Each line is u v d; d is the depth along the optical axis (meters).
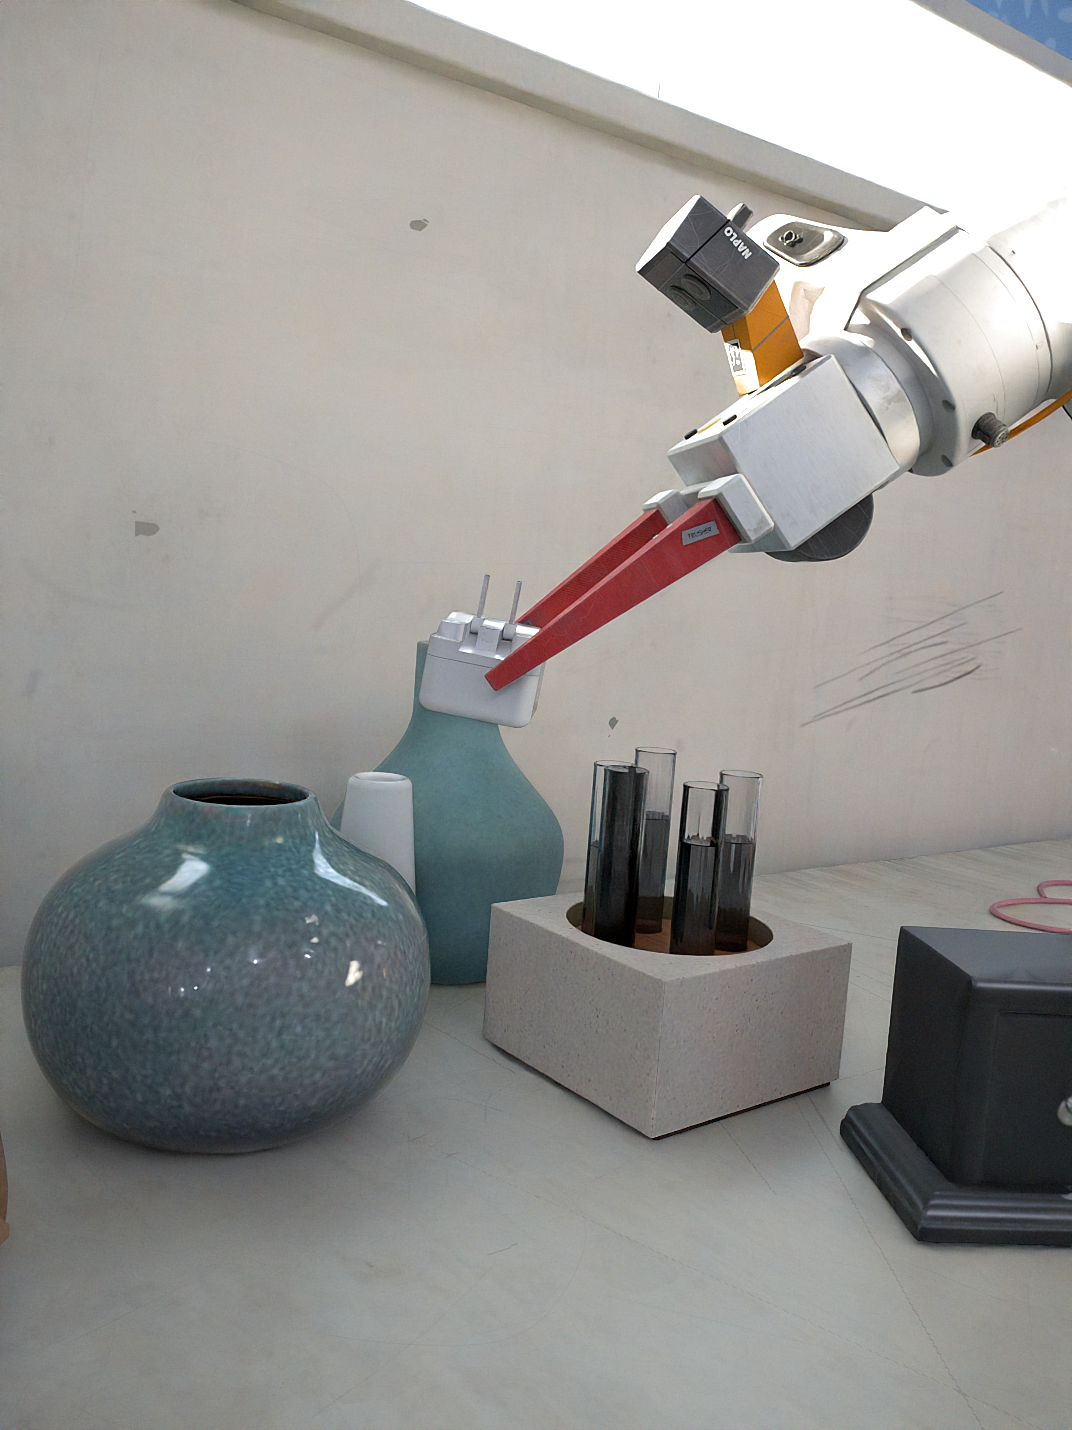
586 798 1.126
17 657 0.819
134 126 0.817
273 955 0.520
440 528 0.997
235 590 0.902
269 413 0.899
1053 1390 0.435
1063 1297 0.495
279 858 0.558
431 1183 0.550
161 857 0.551
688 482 0.497
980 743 1.478
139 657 0.867
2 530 0.803
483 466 1.013
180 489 0.868
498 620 0.465
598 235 1.050
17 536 0.809
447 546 1.003
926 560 1.370
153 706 0.877
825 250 0.478
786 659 1.258
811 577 1.264
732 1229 0.529
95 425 0.828
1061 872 1.314
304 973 0.524
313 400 0.918
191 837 0.557
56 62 0.784
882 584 1.331
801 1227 0.535
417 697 0.836
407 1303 0.459
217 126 0.849
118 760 0.868
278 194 0.881
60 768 0.845
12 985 0.756
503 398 1.016
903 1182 0.551
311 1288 0.464
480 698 0.443
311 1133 0.555
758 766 1.255
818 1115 0.652
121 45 0.806
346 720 0.970
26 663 0.822
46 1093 0.612
